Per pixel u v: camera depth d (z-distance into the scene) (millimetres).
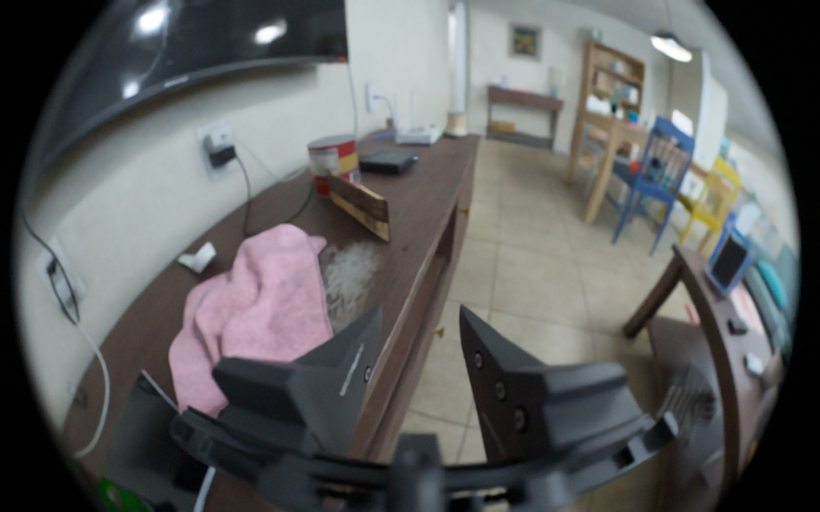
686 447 210
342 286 258
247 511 86
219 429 51
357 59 673
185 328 193
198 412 54
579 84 2185
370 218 315
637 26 989
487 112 3037
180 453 99
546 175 2059
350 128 780
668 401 359
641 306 647
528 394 52
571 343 747
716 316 238
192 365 160
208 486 89
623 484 310
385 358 206
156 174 247
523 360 70
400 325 232
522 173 2057
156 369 160
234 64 235
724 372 159
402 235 327
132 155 188
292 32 301
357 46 642
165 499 57
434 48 1364
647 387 530
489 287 989
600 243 1206
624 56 1449
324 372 63
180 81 167
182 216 323
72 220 97
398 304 237
